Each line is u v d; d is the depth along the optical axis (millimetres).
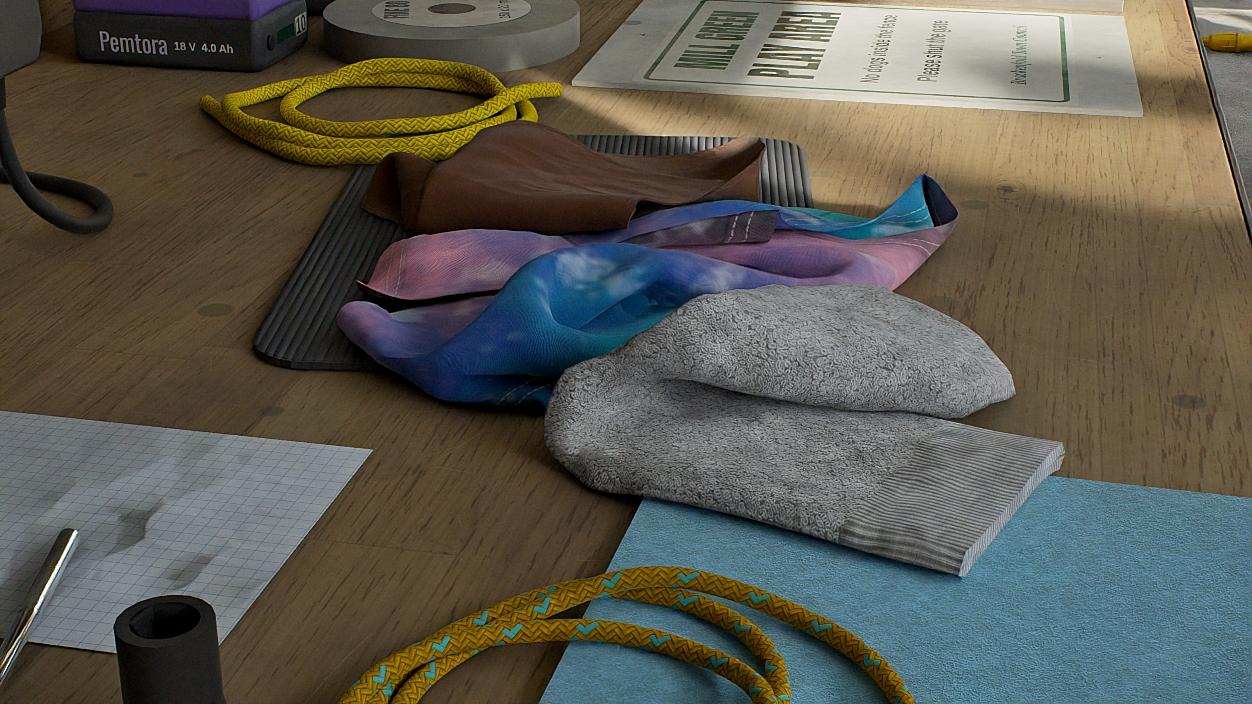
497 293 617
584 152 784
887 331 581
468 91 967
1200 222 781
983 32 1085
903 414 583
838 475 536
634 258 646
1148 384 626
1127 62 1021
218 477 559
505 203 713
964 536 502
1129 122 921
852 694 446
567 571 509
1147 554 509
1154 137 897
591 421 568
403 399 614
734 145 848
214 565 510
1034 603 485
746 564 504
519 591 499
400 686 452
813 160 862
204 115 931
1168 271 726
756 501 521
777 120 924
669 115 932
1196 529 523
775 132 904
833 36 1076
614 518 537
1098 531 522
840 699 444
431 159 844
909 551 499
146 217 785
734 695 445
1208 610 482
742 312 562
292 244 754
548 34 1024
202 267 729
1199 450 579
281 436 587
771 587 493
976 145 884
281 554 516
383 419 599
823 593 490
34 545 520
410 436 588
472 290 672
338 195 813
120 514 537
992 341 660
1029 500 539
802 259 672
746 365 559
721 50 1044
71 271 725
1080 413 604
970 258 740
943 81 982
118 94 968
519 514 539
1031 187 825
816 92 962
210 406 608
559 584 485
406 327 644
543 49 1024
